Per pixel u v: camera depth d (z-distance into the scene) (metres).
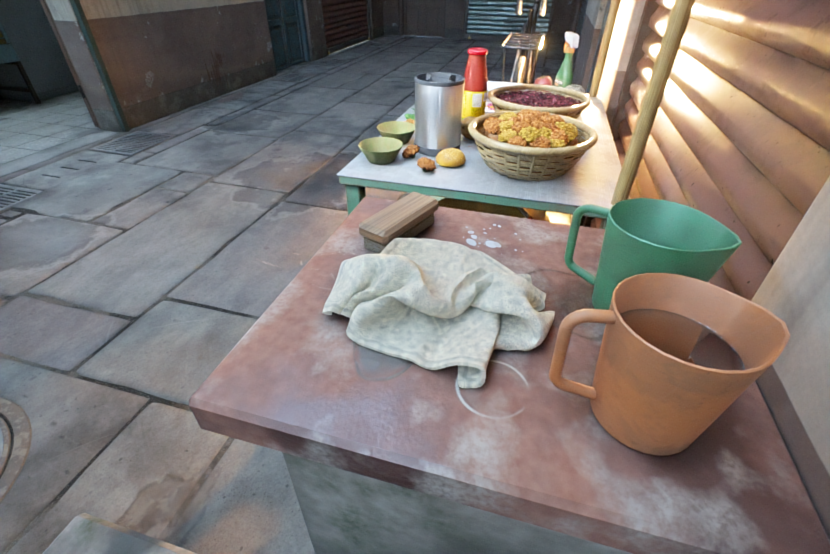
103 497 1.044
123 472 1.096
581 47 3.692
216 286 1.731
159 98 3.569
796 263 0.416
